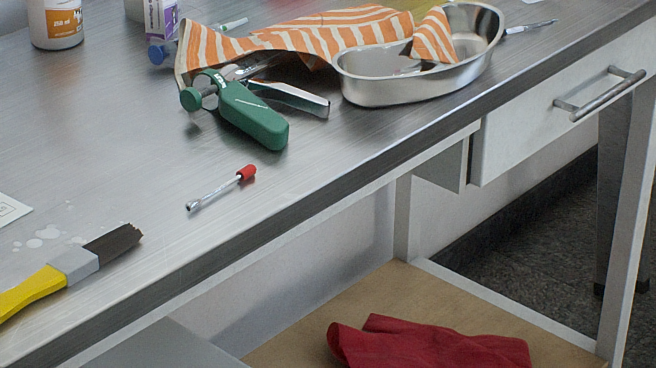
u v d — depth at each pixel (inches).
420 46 51.77
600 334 76.72
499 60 54.00
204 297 75.99
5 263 40.19
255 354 77.34
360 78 48.58
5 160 46.01
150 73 52.52
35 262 40.27
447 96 50.93
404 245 85.87
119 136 47.70
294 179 45.03
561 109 59.34
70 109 49.61
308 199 44.37
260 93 49.83
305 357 77.14
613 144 89.85
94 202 43.51
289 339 78.69
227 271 43.75
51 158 46.17
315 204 44.81
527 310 81.68
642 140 69.13
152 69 52.86
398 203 84.67
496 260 100.51
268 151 46.79
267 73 51.05
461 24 55.69
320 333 79.26
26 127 48.26
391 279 84.49
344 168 45.75
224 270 43.60
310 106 49.04
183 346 60.71
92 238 41.53
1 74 52.34
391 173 49.66
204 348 60.60
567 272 99.13
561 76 58.14
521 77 53.16
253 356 77.17
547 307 95.05
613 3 59.83
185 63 52.42
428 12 54.19
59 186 44.43
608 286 74.83
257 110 47.52
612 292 74.79
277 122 46.89
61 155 46.38
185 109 48.78
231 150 46.83
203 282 42.93
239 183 44.74
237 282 78.02
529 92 56.28
